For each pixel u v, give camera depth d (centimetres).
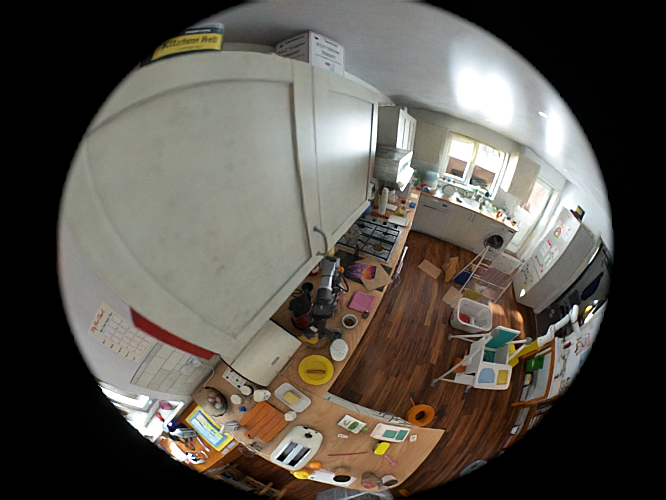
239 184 26.7
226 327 34.3
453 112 137.6
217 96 13.5
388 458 24.8
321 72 25.1
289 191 39.7
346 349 61.0
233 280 33.4
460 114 133.4
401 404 102.4
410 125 149.8
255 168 28.2
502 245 208.1
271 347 70.6
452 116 168.9
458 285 209.4
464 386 100.0
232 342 36.2
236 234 30.5
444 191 237.3
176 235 19.0
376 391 118.0
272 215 37.9
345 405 83.0
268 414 49.2
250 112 20.4
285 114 26.8
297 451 25.8
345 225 80.2
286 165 34.9
